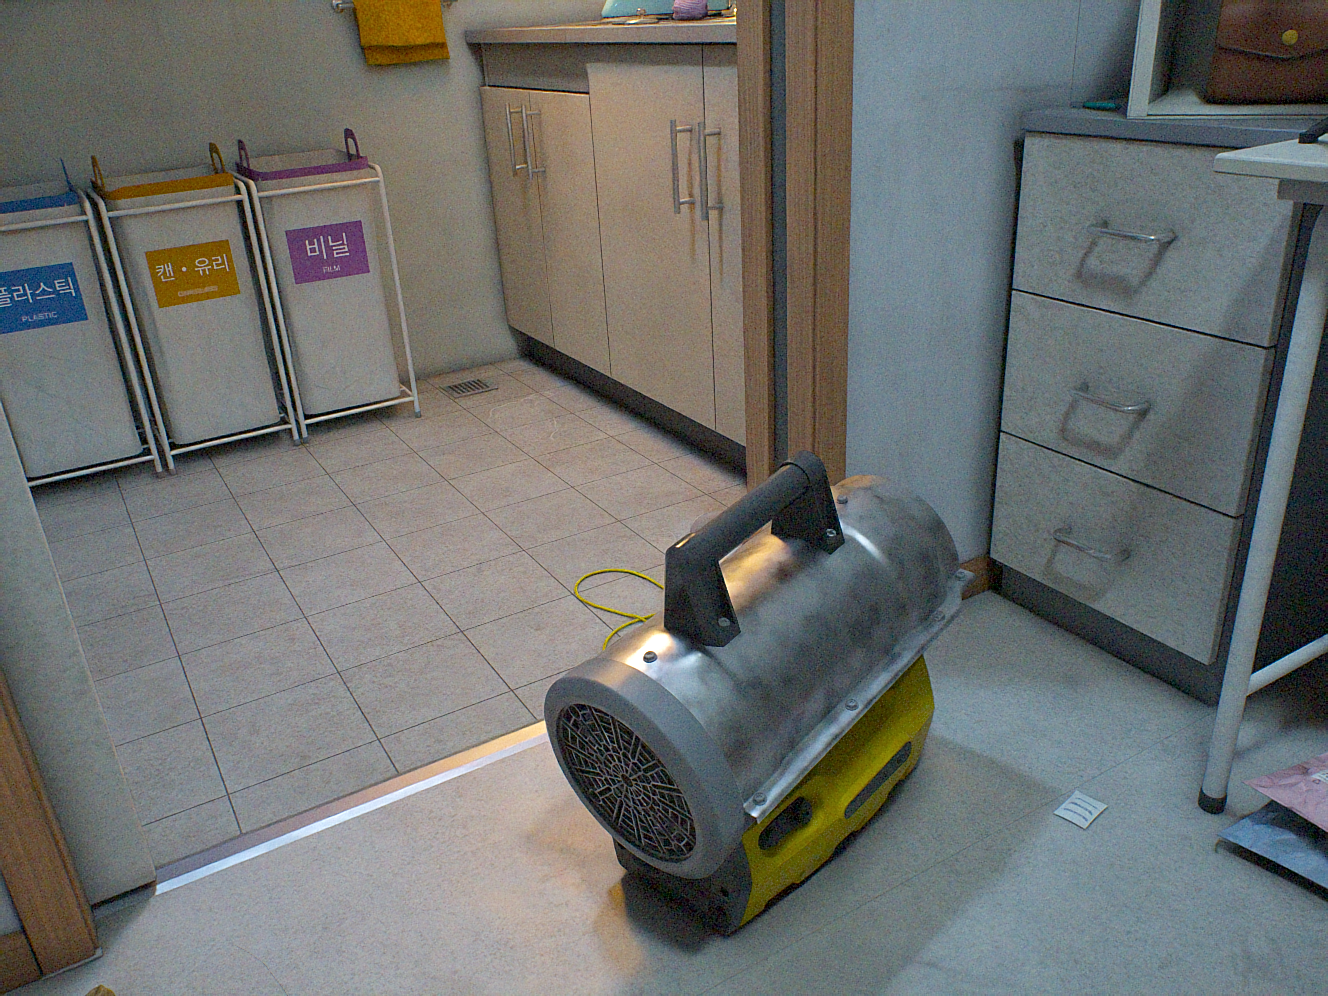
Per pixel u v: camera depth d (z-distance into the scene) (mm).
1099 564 1506
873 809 1252
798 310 1402
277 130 2549
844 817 1168
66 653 1103
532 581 1868
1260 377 1232
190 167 2481
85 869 1192
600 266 2430
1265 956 1077
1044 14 1412
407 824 1324
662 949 1127
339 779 1410
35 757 1122
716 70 1859
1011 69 1415
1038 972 1075
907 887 1186
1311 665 1518
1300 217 1163
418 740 1476
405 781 1392
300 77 2536
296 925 1186
